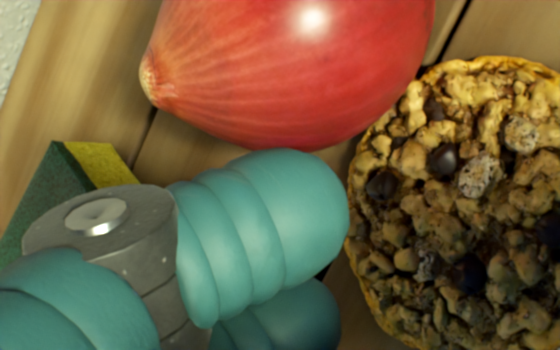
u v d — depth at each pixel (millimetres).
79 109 315
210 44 179
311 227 57
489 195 199
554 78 194
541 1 205
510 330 195
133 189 58
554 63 203
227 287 54
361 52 179
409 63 193
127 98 299
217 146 271
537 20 206
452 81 208
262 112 184
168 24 188
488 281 200
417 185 216
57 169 272
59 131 323
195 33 181
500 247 200
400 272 219
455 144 208
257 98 182
